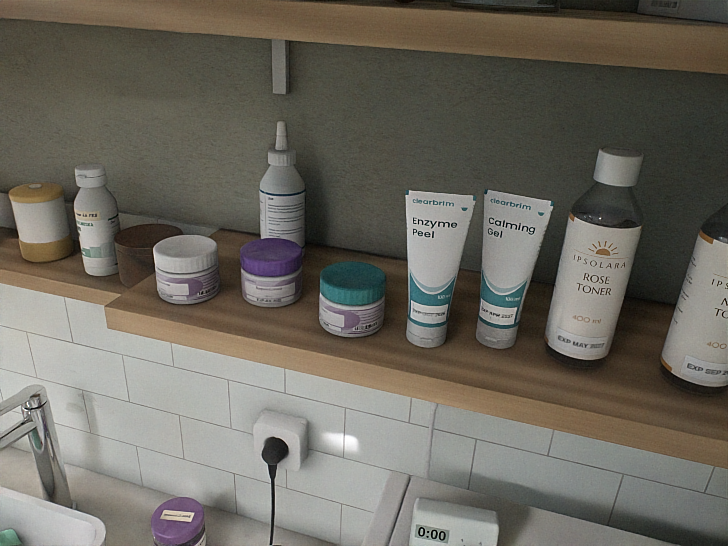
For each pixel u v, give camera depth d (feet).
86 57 2.677
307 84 2.421
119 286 2.668
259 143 2.592
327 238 2.682
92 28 2.610
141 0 1.607
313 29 1.501
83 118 2.814
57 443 3.343
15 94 2.876
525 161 2.286
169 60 2.561
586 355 1.854
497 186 2.357
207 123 2.629
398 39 1.449
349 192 2.558
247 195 2.716
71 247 2.925
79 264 2.848
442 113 2.307
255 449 3.152
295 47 2.375
